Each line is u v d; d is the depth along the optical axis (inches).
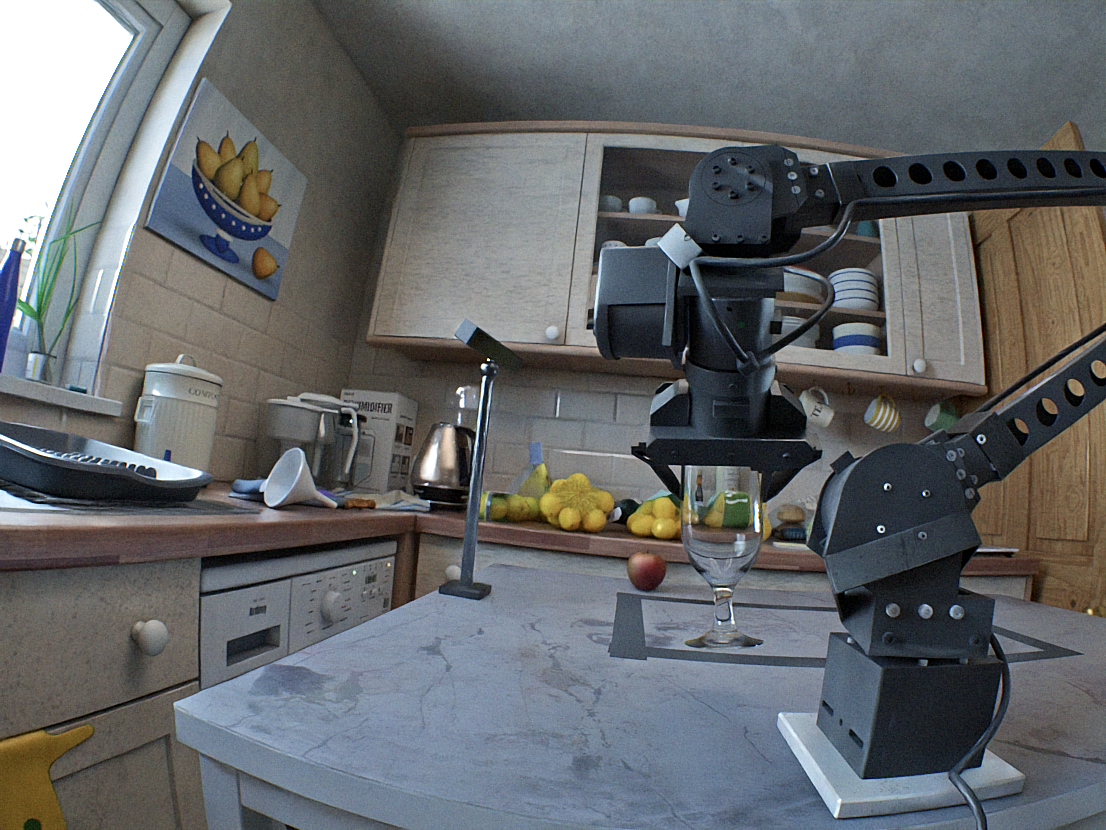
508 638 20.53
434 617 22.22
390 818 8.69
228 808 9.38
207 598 22.00
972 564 39.94
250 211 48.14
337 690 12.82
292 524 27.92
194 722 9.38
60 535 13.11
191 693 19.99
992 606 9.03
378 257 76.69
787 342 12.77
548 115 73.26
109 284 33.58
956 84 51.14
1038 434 10.06
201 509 26.44
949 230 55.48
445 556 46.08
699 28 53.23
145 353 37.57
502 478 69.40
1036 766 8.67
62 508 15.56
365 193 72.20
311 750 9.41
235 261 47.22
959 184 11.43
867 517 10.24
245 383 51.68
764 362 13.08
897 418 56.59
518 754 10.95
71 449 27.34
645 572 33.76
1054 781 7.72
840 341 57.93
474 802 8.71
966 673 9.10
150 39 34.53
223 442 48.79
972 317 53.56
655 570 33.82
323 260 64.35
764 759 11.20
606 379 69.79
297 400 51.47
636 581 34.23
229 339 48.45
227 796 9.43
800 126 67.76
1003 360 51.13
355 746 10.04
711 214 12.54
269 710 10.70
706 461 13.66
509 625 22.57
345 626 35.90
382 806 8.75
